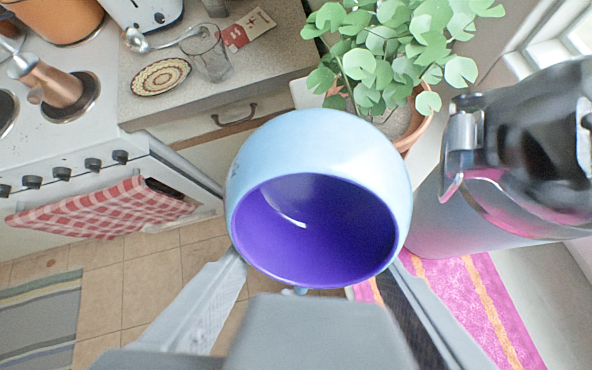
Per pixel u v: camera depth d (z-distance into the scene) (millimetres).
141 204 807
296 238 196
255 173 116
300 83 451
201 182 1009
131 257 1401
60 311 1359
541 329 291
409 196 128
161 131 704
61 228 839
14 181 675
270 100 688
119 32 686
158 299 1304
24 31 751
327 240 195
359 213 190
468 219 160
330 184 182
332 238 195
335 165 108
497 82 310
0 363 1322
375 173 112
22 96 687
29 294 1418
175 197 881
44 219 742
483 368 81
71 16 669
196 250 1356
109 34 718
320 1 489
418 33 159
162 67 609
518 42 285
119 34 684
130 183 703
